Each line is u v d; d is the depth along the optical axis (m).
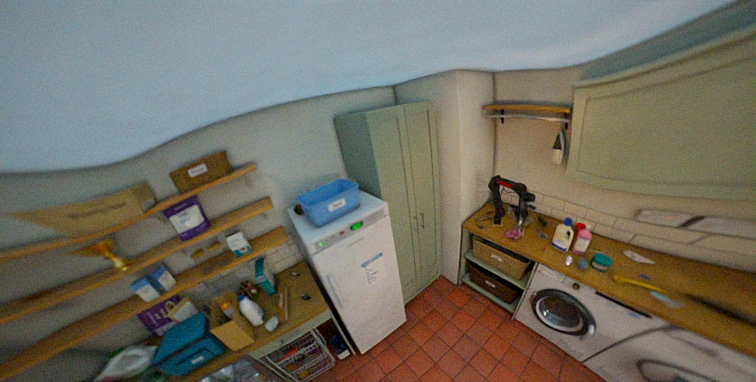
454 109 1.293
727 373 0.691
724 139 0.601
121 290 0.919
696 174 0.640
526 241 1.292
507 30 0.362
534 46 0.486
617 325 0.816
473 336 1.511
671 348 0.735
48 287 0.796
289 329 1.091
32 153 0.459
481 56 0.736
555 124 1.150
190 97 0.410
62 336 0.805
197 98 0.448
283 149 1.352
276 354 1.393
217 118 0.926
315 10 0.229
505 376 1.117
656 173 0.680
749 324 0.662
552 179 1.333
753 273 0.799
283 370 1.259
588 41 0.480
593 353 0.955
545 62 0.769
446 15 0.301
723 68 0.574
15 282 0.761
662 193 0.686
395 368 1.431
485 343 1.418
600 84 0.692
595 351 0.942
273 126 1.270
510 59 0.780
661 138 0.647
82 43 0.164
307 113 1.369
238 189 1.255
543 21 0.303
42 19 0.149
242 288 1.308
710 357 0.691
